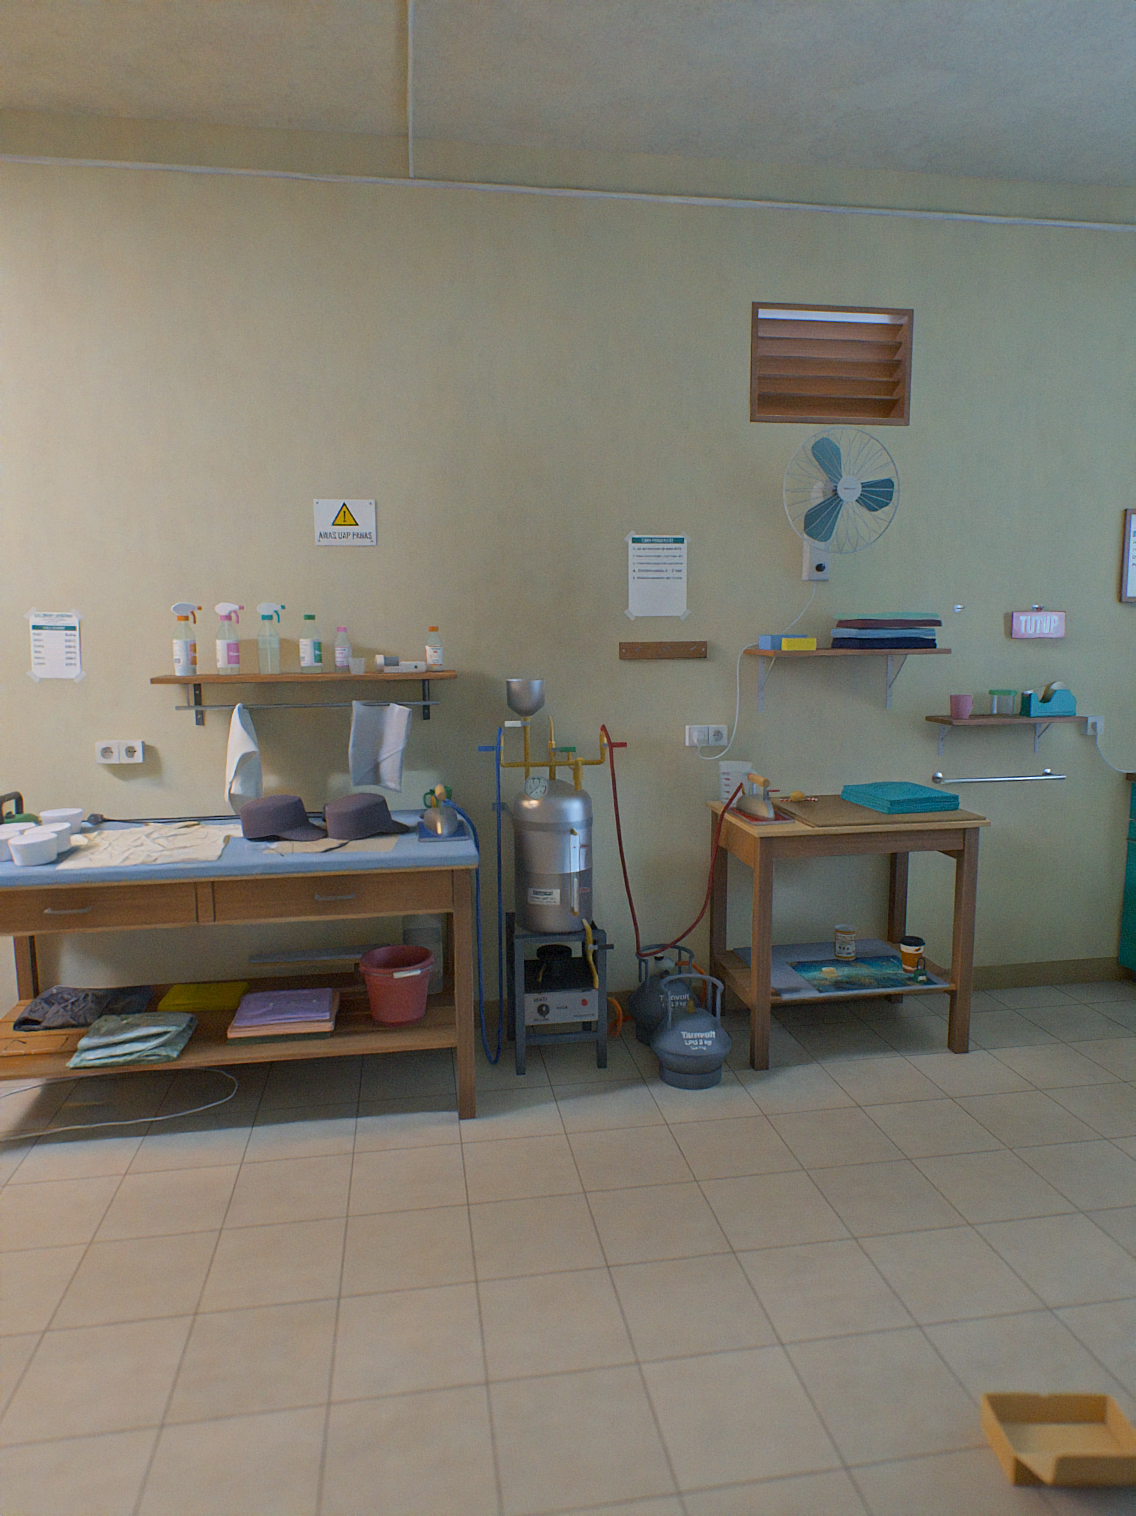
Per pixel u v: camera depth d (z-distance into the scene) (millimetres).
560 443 3348
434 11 2497
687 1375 1921
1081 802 3863
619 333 3331
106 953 3333
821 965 3471
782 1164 2663
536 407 3319
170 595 3211
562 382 3322
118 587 3182
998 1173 2612
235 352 3144
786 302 3408
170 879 2653
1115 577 3754
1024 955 3915
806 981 3319
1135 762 3878
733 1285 2180
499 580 3378
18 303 3025
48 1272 2243
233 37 2601
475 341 3258
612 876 3589
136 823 3213
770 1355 1971
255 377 3164
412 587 3333
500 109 2977
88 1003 3142
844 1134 2816
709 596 3506
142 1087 3138
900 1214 2435
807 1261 2260
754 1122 2888
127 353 3093
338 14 2507
